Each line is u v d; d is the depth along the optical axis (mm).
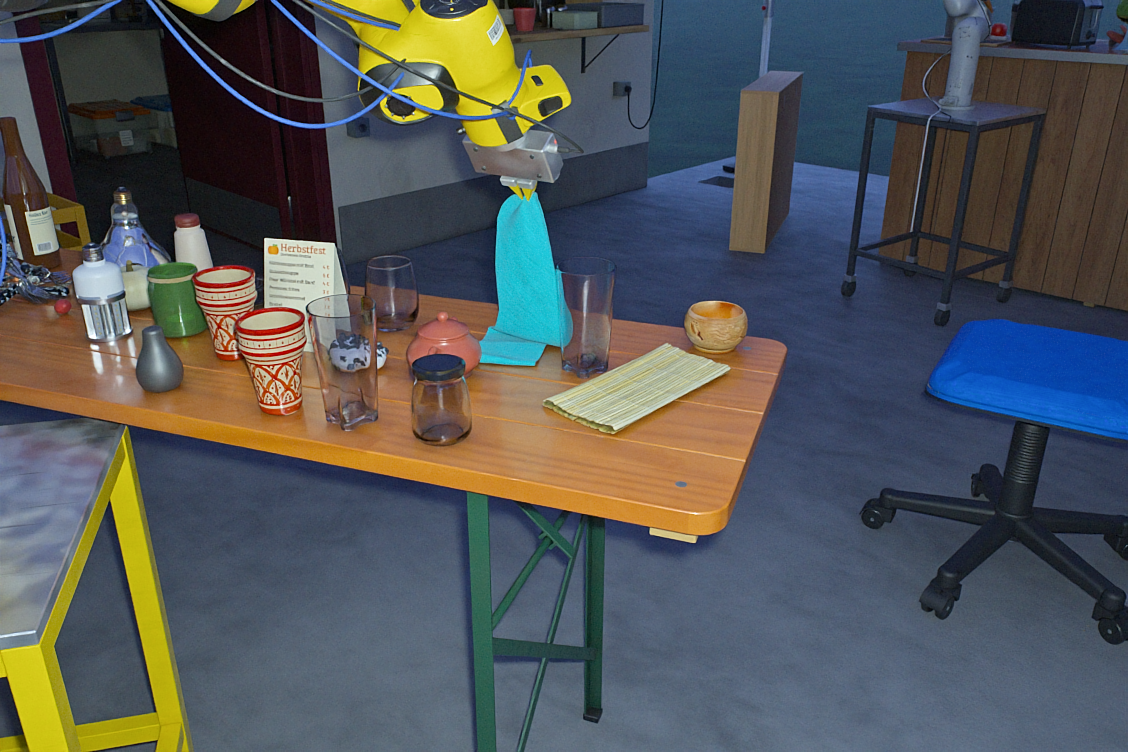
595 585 1627
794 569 2150
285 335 1093
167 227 4827
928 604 1977
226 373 1259
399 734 1695
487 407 1163
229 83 4165
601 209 5186
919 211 3987
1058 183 3685
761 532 2288
